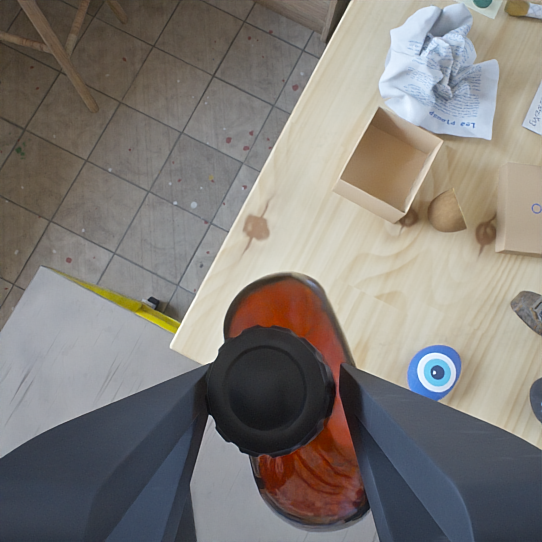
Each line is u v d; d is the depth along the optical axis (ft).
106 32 4.740
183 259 4.470
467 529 0.215
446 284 1.863
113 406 0.333
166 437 0.325
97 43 4.720
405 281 1.857
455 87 1.940
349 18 1.997
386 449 0.327
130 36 4.747
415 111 1.866
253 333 0.397
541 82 1.991
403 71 1.843
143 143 4.604
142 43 4.743
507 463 0.245
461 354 1.829
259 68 4.765
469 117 1.933
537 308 1.711
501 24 2.026
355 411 0.408
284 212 1.872
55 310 2.001
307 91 1.944
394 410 0.327
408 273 1.862
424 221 1.893
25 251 4.412
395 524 0.332
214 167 4.608
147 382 1.979
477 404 1.806
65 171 4.535
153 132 4.624
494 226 1.904
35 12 3.480
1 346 1.971
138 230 4.486
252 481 1.946
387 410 0.328
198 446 0.417
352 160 1.907
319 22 4.585
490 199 1.918
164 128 4.635
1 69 4.638
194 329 1.795
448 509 0.234
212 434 1.963
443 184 1.918
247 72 4.753
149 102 4.663
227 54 4.769
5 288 4.360
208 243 4.505
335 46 1.977
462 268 1.875
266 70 4.766
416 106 1.865
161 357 1.995
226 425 0.381
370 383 0.391
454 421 0.303
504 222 1.846
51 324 1.993
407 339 1.827
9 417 1.935
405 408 0.330
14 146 4.547
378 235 1.877
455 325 1.843
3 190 4.480
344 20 1.995
